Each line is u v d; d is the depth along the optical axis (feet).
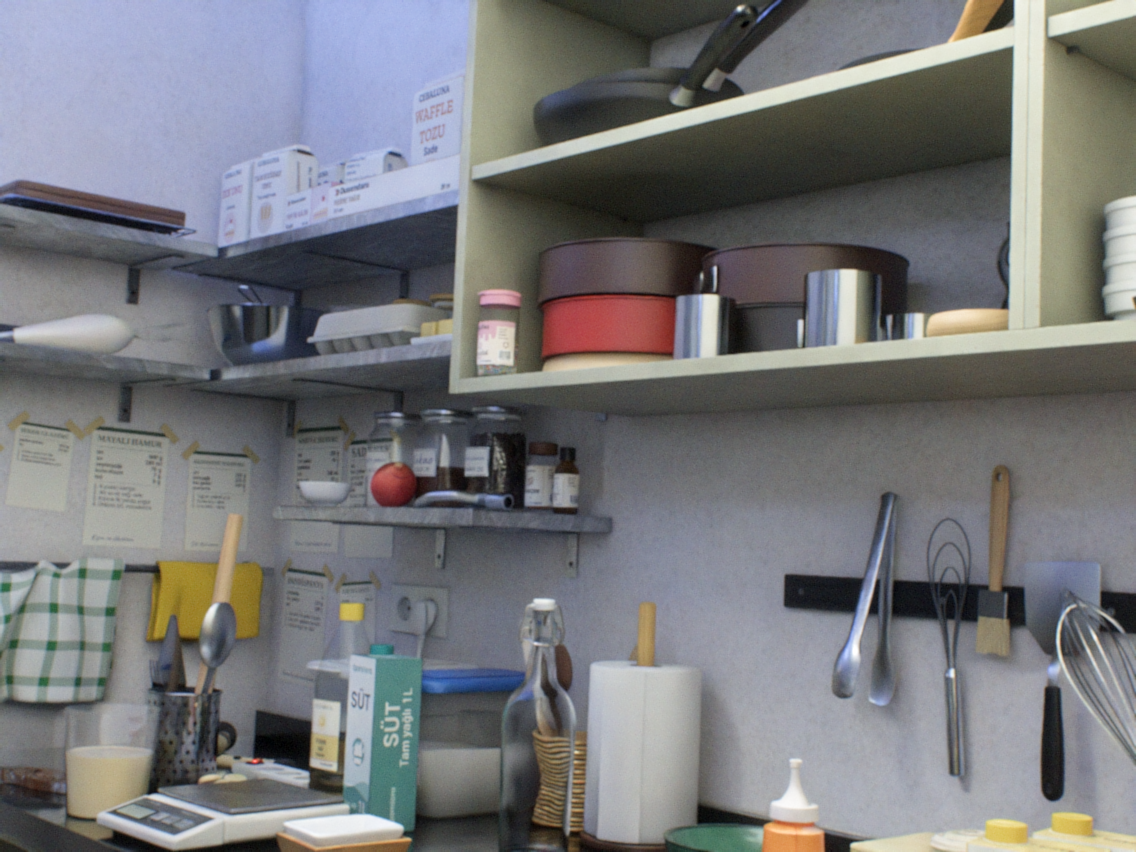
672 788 6.008
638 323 5.833
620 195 6.408
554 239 6.561
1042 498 5.331
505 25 6.408
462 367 6.188
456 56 8.215
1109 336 4.035
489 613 7.583
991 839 3.742
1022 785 5.291
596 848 6.037
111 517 8.463
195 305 8.868
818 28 6.261
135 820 5.824
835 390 5.467
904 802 5.649
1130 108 4.604
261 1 9.241
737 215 6.511
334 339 7.445
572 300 5.943
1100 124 4.472
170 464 8.725
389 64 8.703
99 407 8.440
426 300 8.225
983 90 4.774
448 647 7.809
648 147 5.623
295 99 9.385
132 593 8.539
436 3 8.402
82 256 8.361
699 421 6.612
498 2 6.385
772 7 5.537
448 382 7.734
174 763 6.667
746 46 5.699
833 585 5.921
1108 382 4.889
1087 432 5.224
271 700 9.055
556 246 6.031
